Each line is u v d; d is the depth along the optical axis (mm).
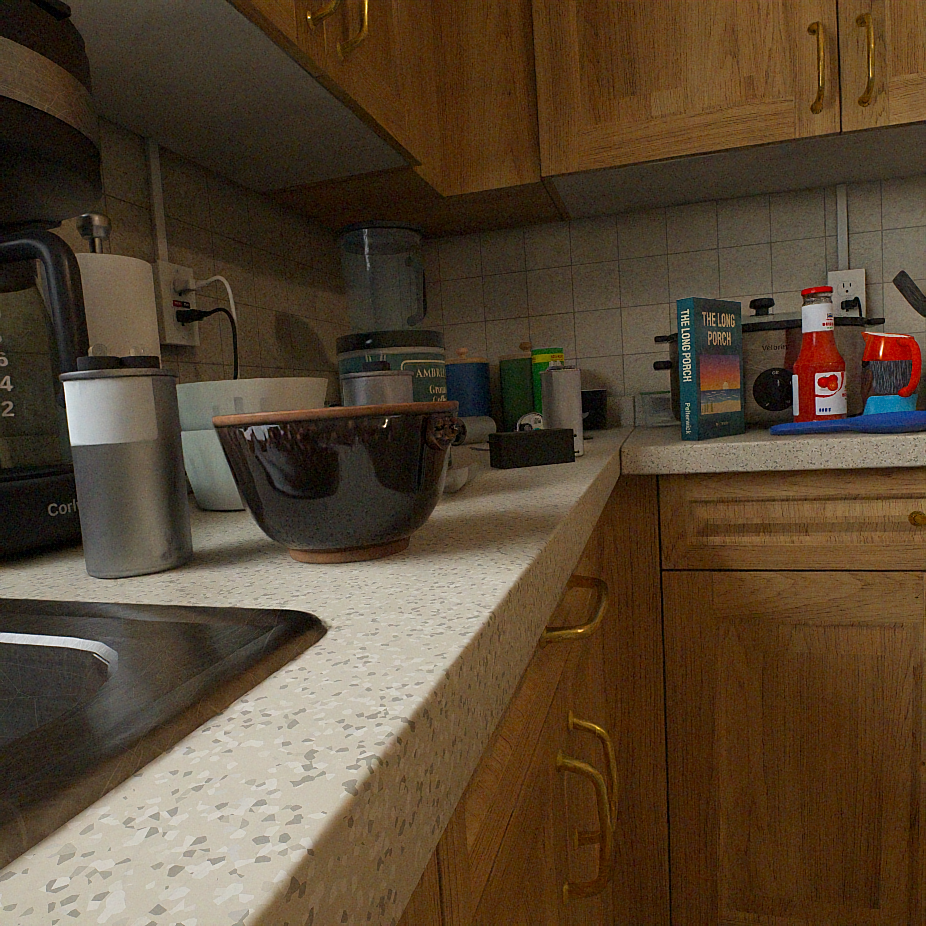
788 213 1374
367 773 130
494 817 364
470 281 1582
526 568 285
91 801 124
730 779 957
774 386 1048
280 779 129
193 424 508
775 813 938
